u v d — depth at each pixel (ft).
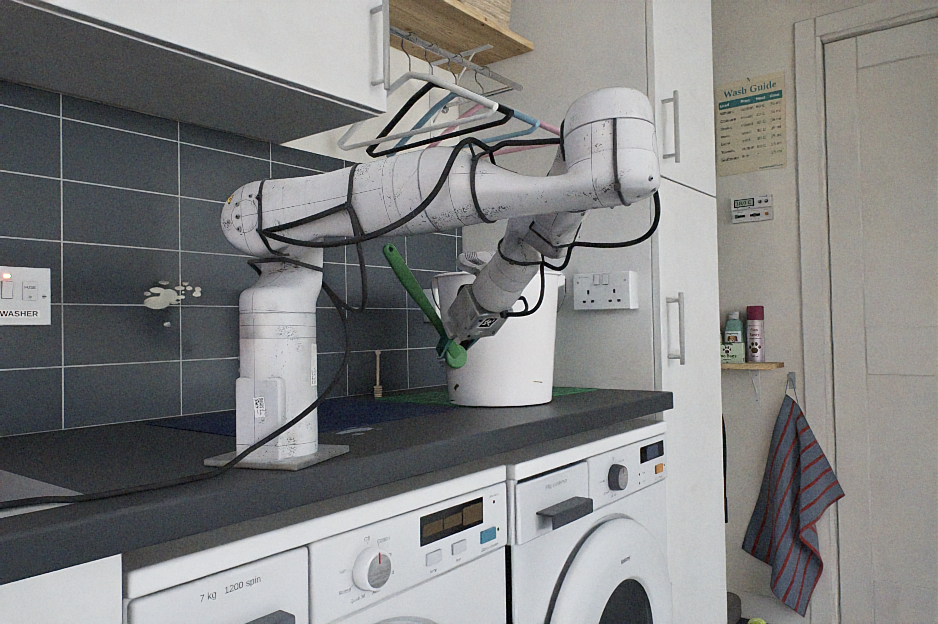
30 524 1.934
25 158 3.728
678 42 5.891
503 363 4.474
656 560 4.864
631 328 5.589
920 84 7.711
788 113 8.410
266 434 2.701
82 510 2.077
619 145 2.181
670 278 5.613
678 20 5.905
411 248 6.084
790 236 8.389
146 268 4.229
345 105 4.182
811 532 8.008
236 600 2.476
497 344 4.467
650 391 5.417
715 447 6.322
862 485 8.001
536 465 3.927
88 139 3.985
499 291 3.570
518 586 3.792
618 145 2.181
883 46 7.895
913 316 7.739
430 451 3.158
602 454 4.561
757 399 8.602
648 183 2.216
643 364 5.525
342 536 2.872
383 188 2.480
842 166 8.144
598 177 2.198
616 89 2.213
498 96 6.404
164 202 4.330
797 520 8.175
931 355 7.601
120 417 4.082
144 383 4.199
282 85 3.824
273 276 2.893
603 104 2.206
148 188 4.252
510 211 2.406
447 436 3.362
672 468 5.537
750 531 8.636
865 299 8.027
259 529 2.635
